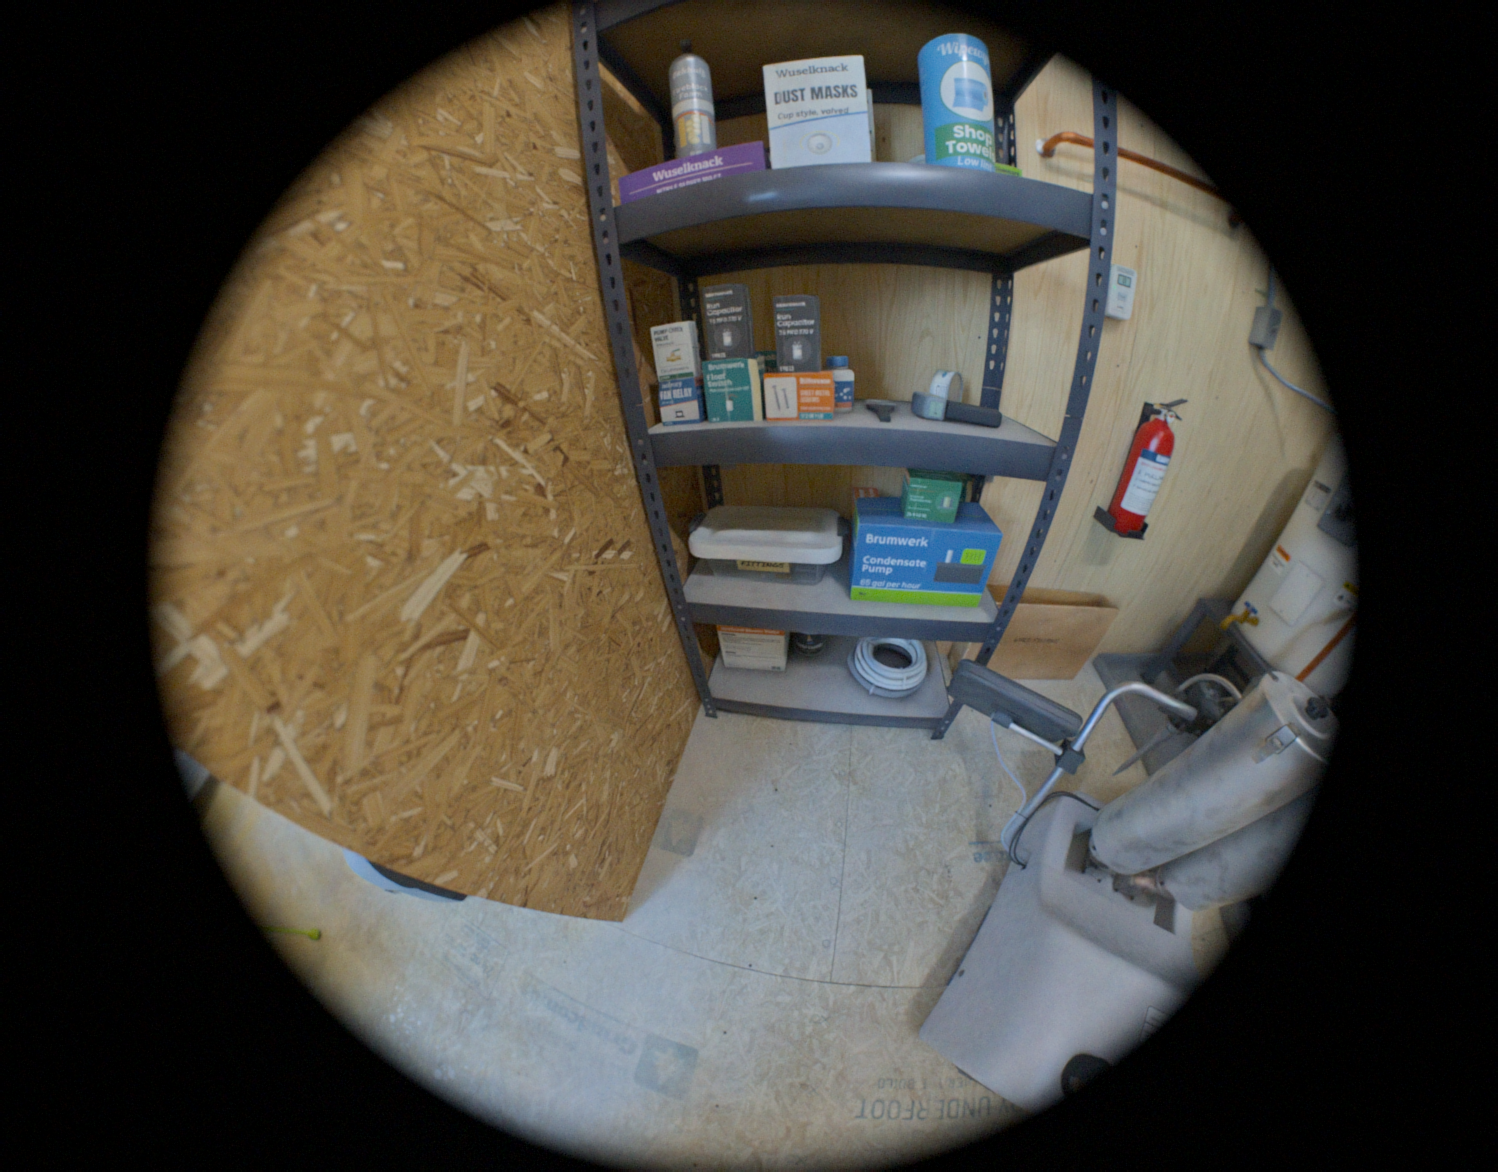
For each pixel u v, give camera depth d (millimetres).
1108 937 263
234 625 95
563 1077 264
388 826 190
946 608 689
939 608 692
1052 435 672
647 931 561
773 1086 285
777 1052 343
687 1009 420
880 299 610
